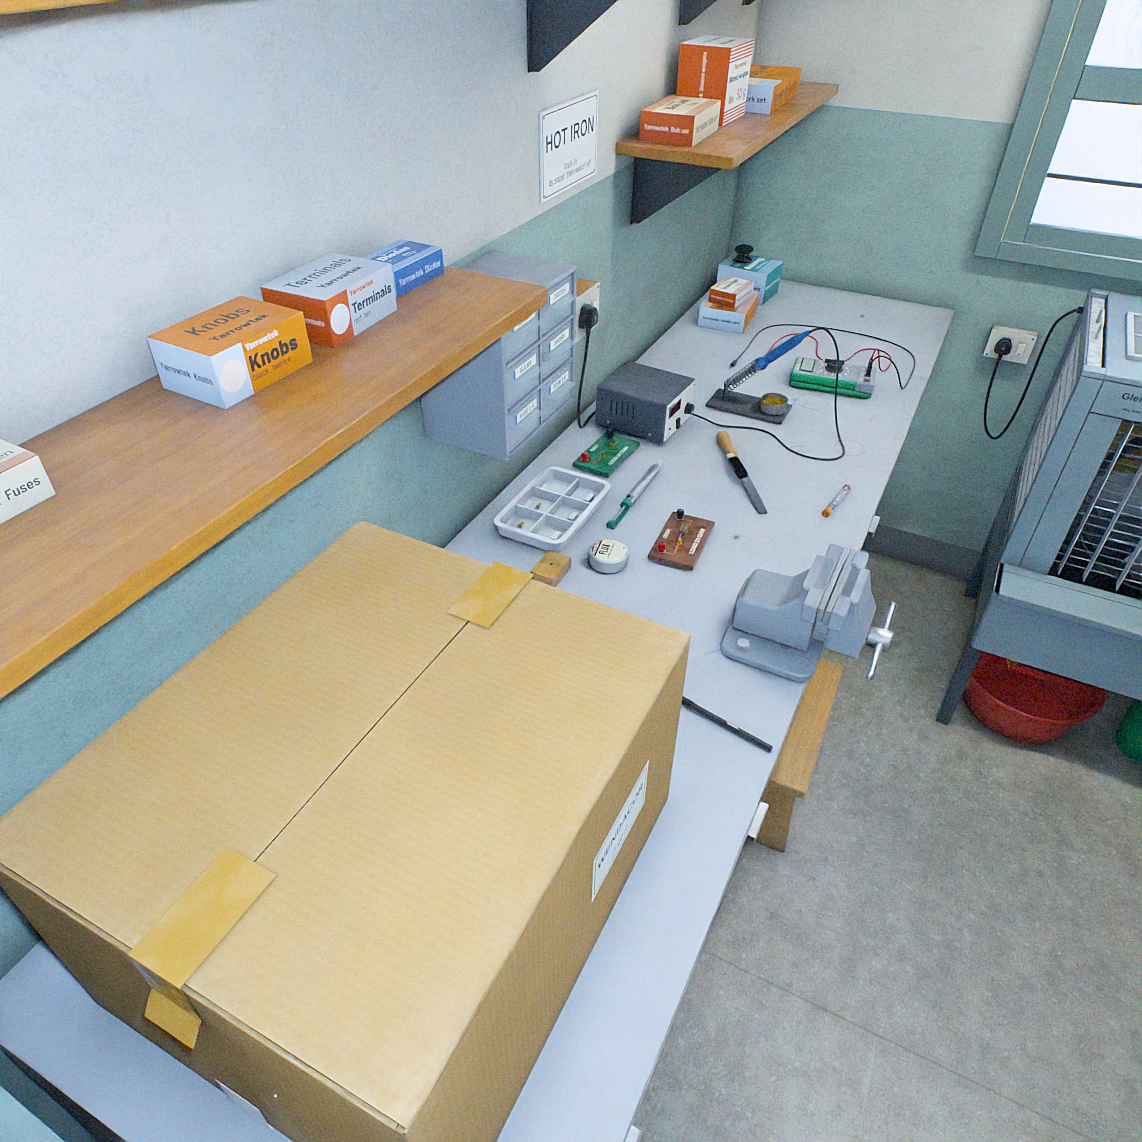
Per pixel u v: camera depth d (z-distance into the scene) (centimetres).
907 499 246.6
